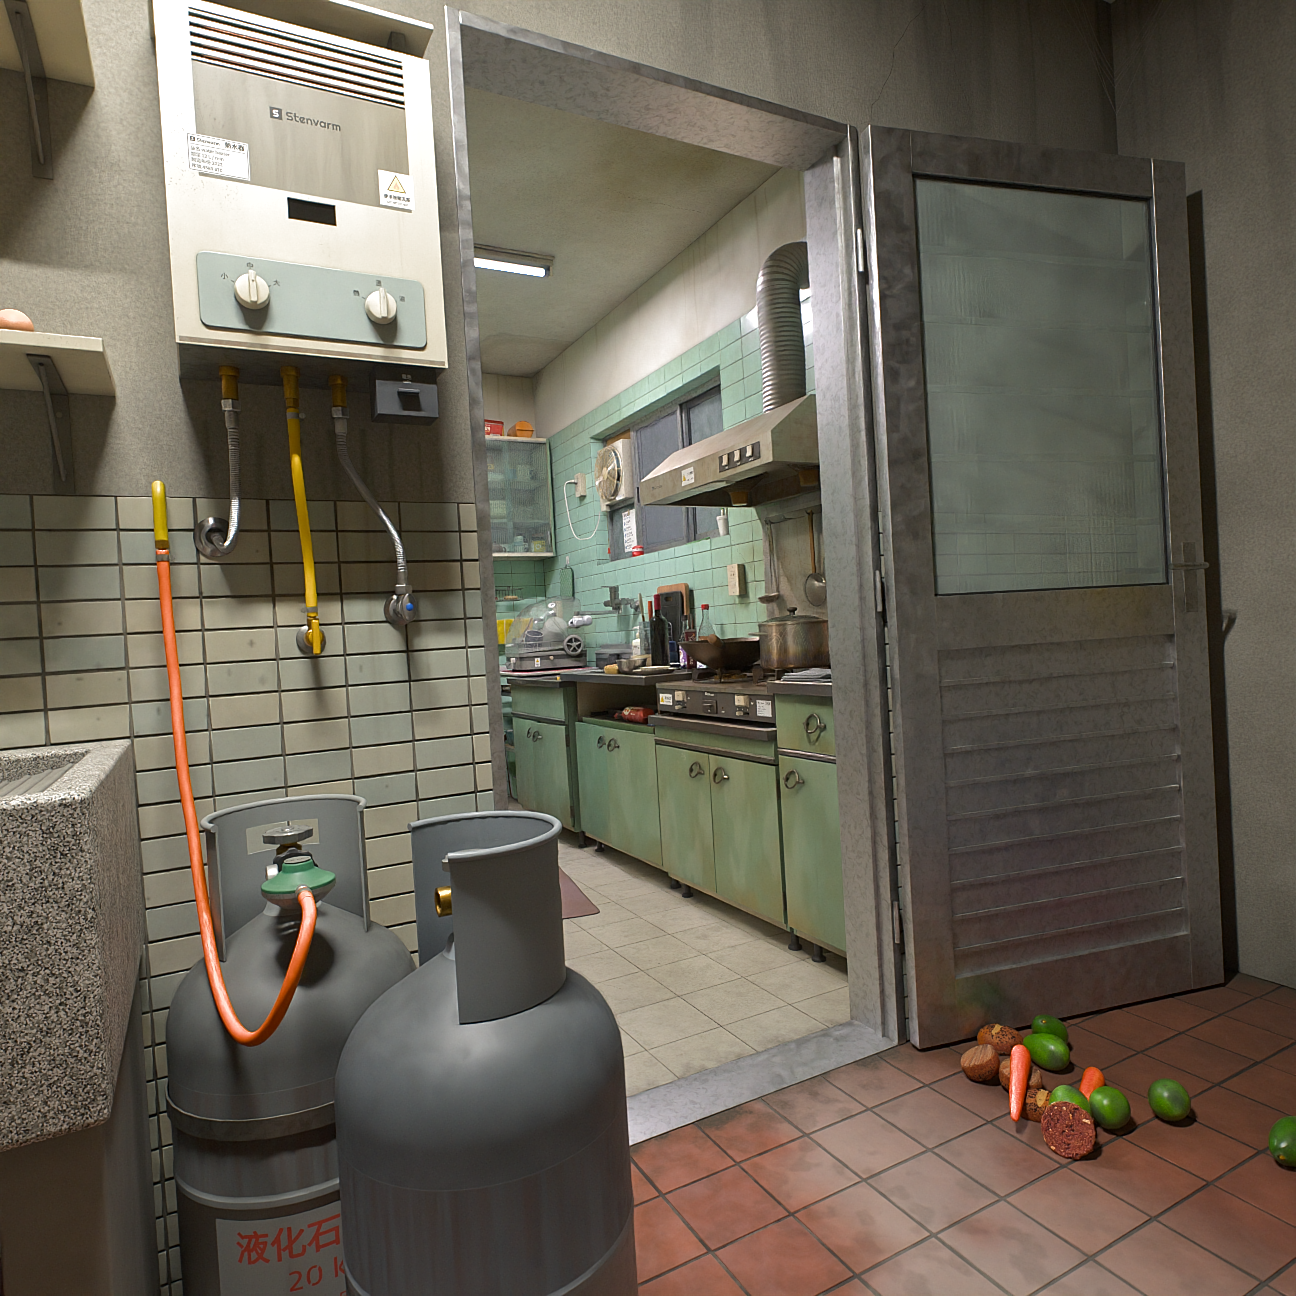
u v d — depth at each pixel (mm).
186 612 1257
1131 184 2013
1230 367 2104
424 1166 805
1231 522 2123
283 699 1317
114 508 1216
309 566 1292
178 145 1114
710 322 3511
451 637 1442
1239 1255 1235
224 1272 1010
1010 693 1936
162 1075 1235
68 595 1189
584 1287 850
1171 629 2045
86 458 1202
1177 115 2179
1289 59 1956
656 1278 1259
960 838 1899
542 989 903
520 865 886
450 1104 811
